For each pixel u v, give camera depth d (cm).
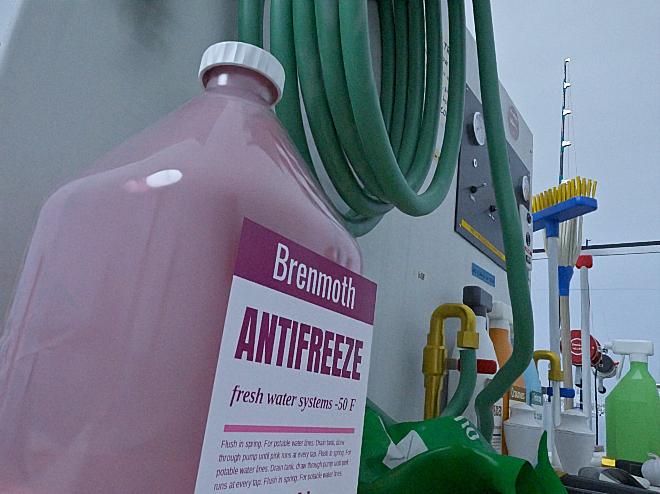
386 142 39.6
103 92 36.2
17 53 31.7
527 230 115.0
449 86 61.7
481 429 65.2
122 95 37.4
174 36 41.5
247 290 18.7
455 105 60.1
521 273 52.8
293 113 41.0
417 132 62.1
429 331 70.6
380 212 51.4
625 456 100.9
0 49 31.4
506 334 86.5
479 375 73.1
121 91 37.3
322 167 56.6
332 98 39.8
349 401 24.1
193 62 42.9
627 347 107.6
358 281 25.4
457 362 69.6
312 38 39.6
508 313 88.3
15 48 31.6
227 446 17.4
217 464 17.0
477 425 66.0
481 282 93.9
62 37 34.1
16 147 31.3
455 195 86.8
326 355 22.7
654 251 150.5
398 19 67.1
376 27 68.7
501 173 55.1
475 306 78.1
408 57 66.7
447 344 80.0
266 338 19.4
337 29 38.2
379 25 69.4
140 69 38.7
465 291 78.5
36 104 32.4
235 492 17.6
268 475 19.1
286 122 41.1
